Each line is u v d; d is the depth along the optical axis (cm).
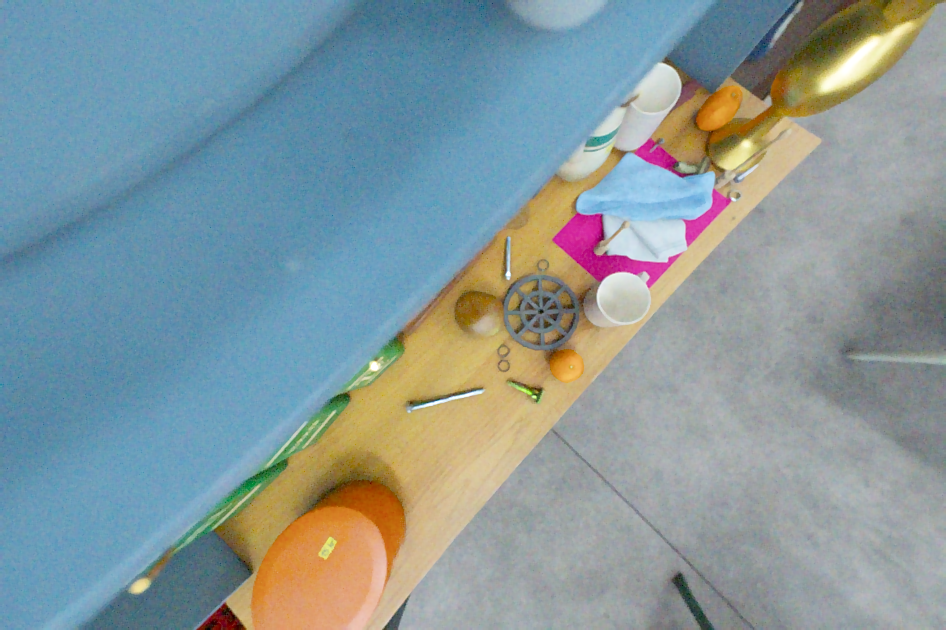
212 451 13.6
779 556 125.7
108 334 14.2
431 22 16.3
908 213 143.1
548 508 126.7
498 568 123.9
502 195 15.2
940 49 151.4
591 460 129.2
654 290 50.4
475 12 16.3
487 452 46.9
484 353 48.9
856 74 38.5
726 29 48.6
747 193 52.5
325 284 14.5
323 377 14.0
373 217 15.0
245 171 15.2
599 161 47.5
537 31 16.2
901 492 129.2
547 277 49.1
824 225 142.7
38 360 14.1
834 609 124.1
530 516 126.3
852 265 140.4
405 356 48.8
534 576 123.7
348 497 41.1
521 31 16.2
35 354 14.1
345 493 42.2
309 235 14.8
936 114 148.2
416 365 48.6
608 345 49.2
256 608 37.4
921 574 126.1
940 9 153.4
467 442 47.1
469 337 49.2
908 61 151.1
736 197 52.4
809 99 40.6
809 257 140.9
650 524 126.9
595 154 45.5
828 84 39.2
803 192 144.6
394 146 15.4
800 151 53.3
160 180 15.1
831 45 38.4
